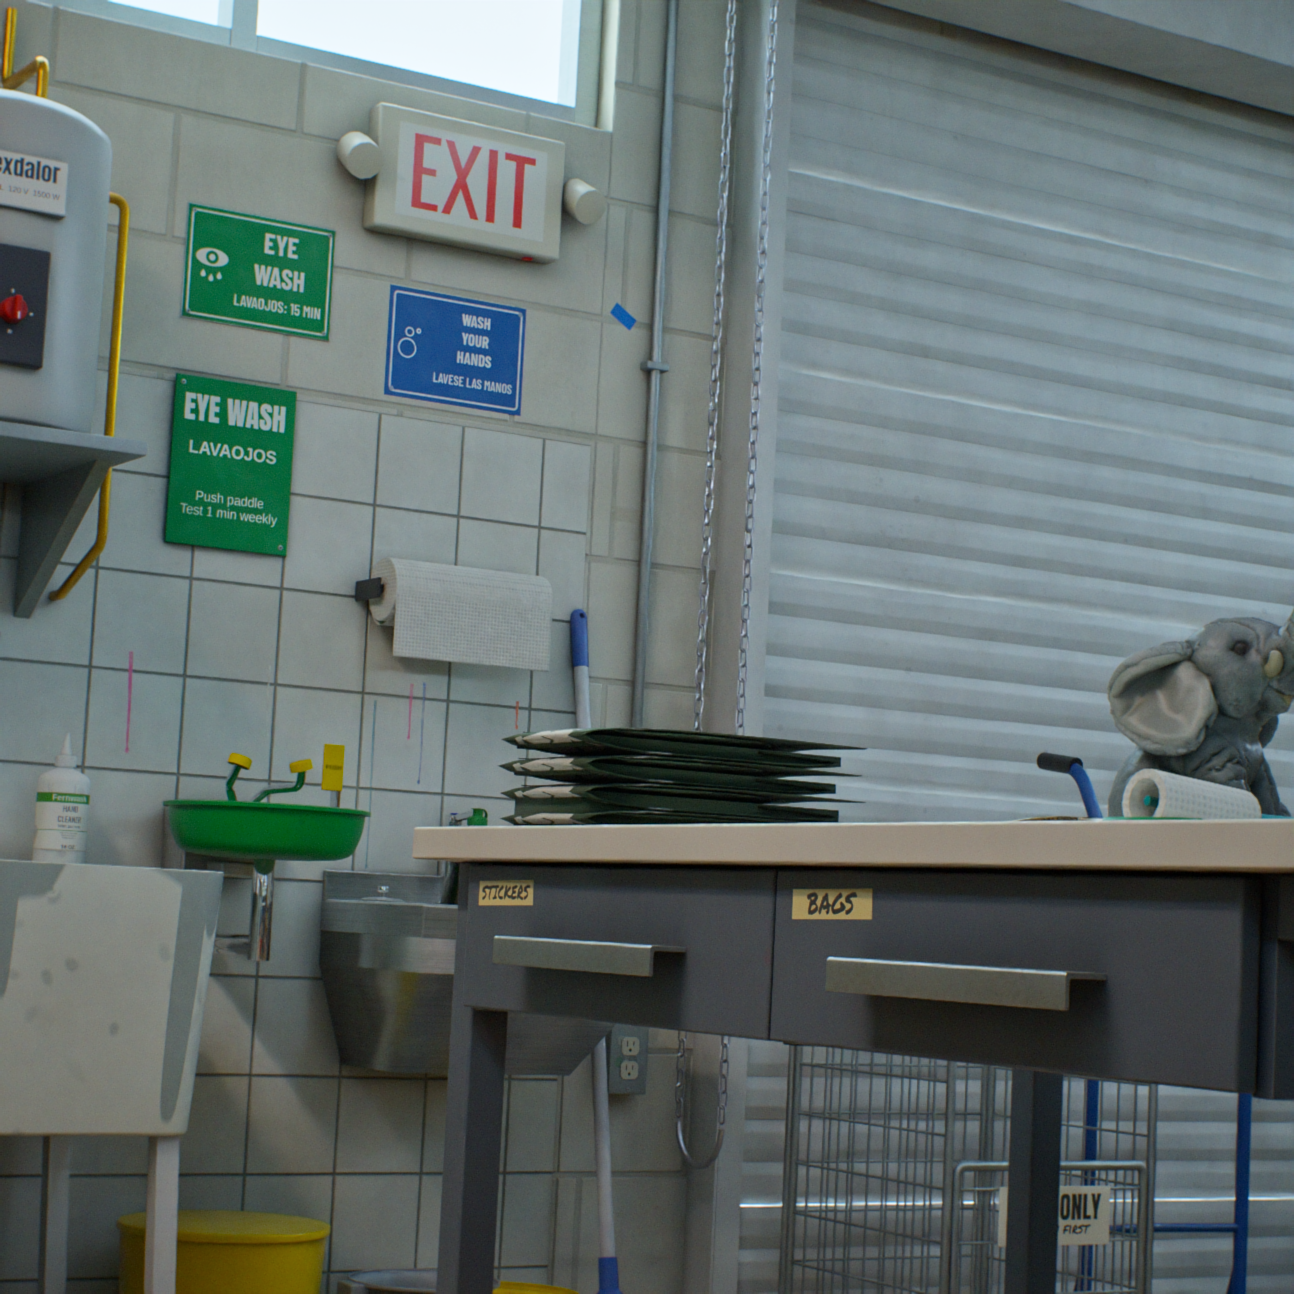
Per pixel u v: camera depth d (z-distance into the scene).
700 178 4.661
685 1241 4.517
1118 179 5.141
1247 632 2.381
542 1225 4.379
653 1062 4.510
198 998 3.479
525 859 2.339
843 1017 1.951
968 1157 4.768
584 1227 4.423
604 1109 4.265
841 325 4.766
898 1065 4.554
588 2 4.624
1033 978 1.722
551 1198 4.394
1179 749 2.362
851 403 4.757
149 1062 3.441
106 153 3.780
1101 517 5.044
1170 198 5.205
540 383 4.471
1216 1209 5.049
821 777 4.670
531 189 4.434
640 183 4.596
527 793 2.474
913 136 4.886
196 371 4.154
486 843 2.401
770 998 2.036
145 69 4.138
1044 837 1.749
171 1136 3.472
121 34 4.121
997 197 4.981
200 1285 3.739
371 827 4.261
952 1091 4.076
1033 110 5.044
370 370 4.309
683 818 2.434
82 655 4.029
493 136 4.403
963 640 4.853
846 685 4.705
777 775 2.627
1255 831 1.586
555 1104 4.405
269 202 4.234
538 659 4.304
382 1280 4.008
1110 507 5.064
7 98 3.636
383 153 4.296
